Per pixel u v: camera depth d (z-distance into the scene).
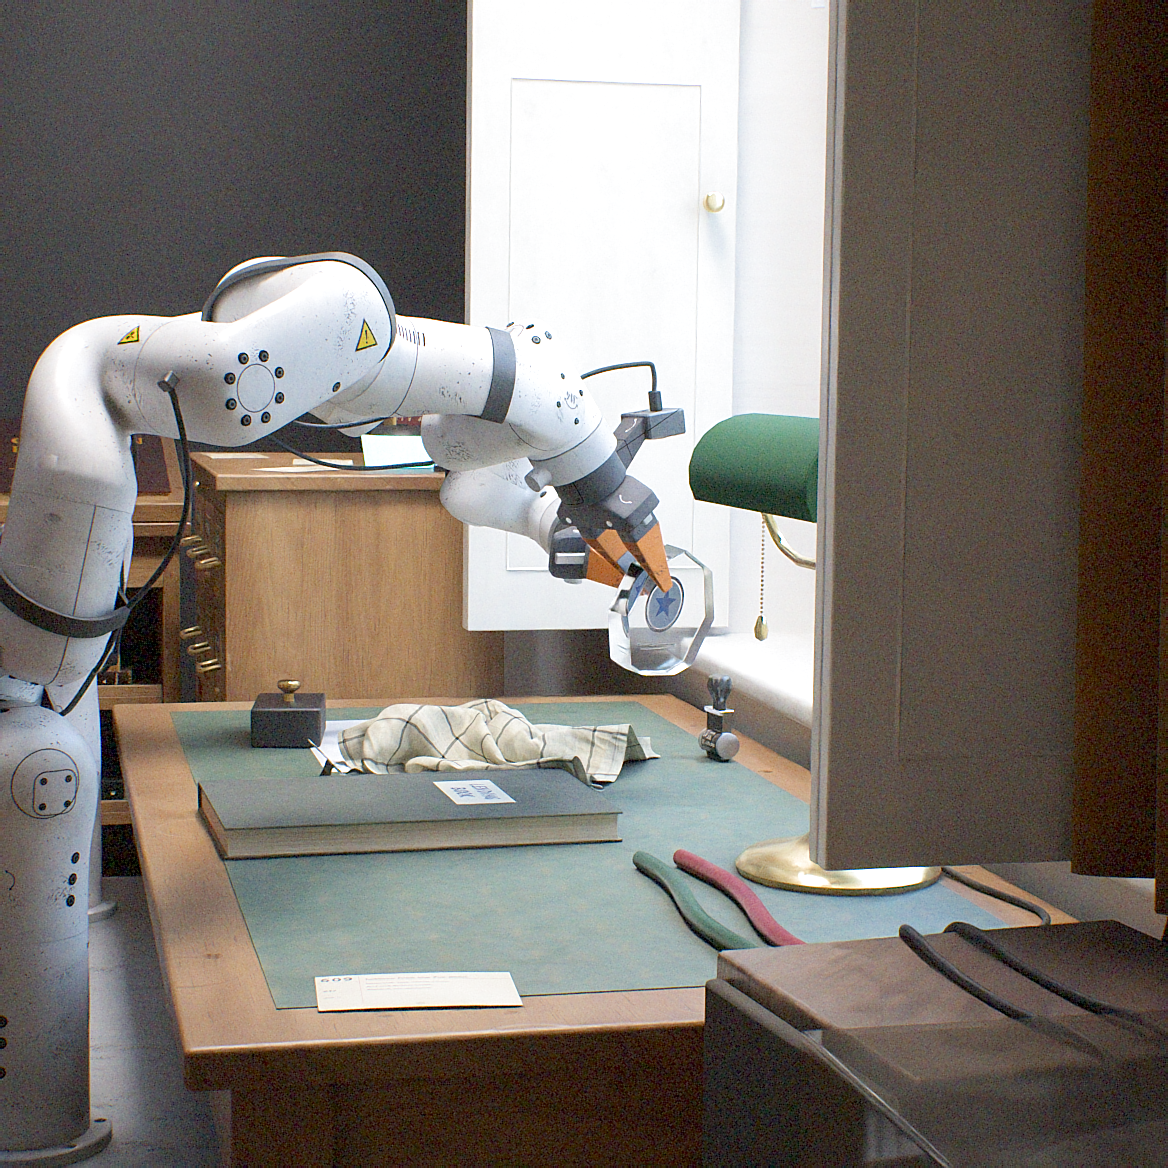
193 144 3.762
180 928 1.591
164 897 1.680
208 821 1.933
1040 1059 1.089
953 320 1.404
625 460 2.027
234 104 3.770
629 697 2.675
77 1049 1.605
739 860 1.783
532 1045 1.366
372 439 2.801
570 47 2.562
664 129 2.596
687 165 2.607
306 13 3.782
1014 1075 1.074
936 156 1.391
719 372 2.641
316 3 3.784
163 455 3.457
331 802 1.901
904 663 1.420
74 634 1.568
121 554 1.603
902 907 1.675
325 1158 1.374
